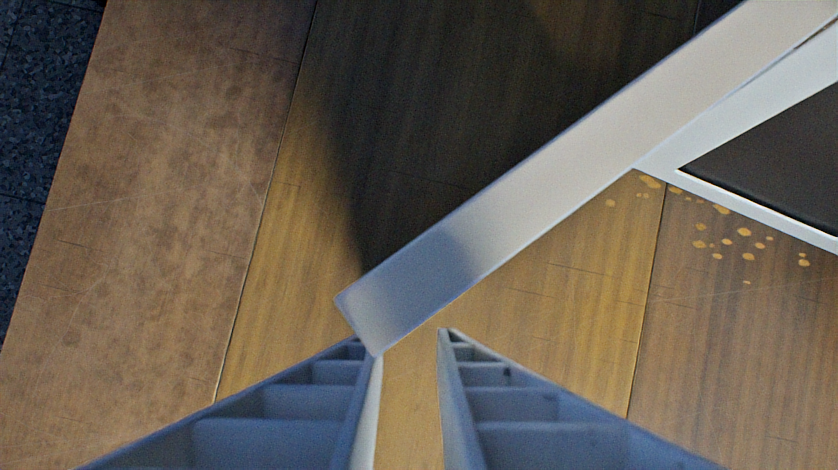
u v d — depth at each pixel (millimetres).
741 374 282
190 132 293
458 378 104
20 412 276
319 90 296
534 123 296
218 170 291
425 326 283
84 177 289
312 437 81
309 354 280
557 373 281
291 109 295
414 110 296
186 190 289
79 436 275
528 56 300
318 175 291
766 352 283
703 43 116
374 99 296
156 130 293
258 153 292
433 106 296
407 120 295
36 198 1280
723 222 291
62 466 273
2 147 1292
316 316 283
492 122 296
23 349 279
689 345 283
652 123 114
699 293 286
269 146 293
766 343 284
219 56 298
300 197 290
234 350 280
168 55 297
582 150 113
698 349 283
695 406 280
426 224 289
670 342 283
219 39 299
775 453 278
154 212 288
